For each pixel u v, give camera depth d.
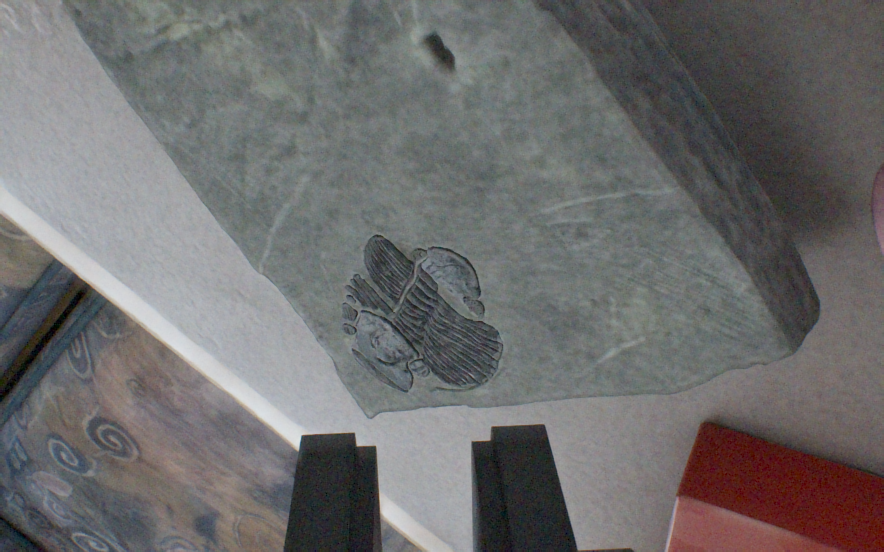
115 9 0.169
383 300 0.191
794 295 0.161
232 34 0.162
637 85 0.146
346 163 0.171
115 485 0.973
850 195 0.171
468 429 0.258
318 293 0.197
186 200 0.244
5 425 1.041
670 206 0.150
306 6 0.153
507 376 0.191
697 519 0.209
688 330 0.165
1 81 0.243
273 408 0.292
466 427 0.258
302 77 0.162
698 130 0.151
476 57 0.147
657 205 0.151
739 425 0.217
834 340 0.192
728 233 0.151
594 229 0.158
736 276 0.154
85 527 1.060
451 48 0.147
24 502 1.085
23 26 0.227
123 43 0.174
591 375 0.181
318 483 0.097
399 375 0.203
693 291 0.159
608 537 0.264
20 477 1.055
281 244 0.192
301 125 0.169
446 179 0.165
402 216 0.174
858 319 0.187
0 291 0.842
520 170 0.157
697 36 0.163
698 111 0.153
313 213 0.182
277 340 0.266
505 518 0.093
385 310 0.192
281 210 0.185
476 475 0.100
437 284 0.182
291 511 0.093
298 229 0.187
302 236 0.188
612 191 0.152
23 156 0.259
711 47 0.164
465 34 0.145
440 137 0.159
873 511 0.204
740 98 0.167
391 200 0.173
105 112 0.235
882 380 0.194
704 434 0.217
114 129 0.238
